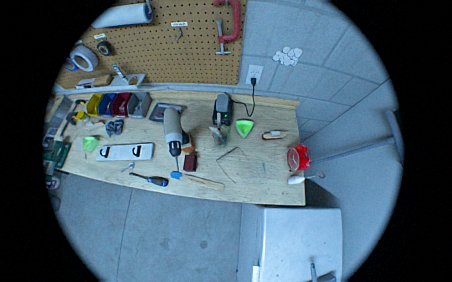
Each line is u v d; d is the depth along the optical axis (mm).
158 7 310
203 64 521
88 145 645
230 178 597
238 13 311
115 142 664
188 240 1231
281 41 406
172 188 579
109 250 1145
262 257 515
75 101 798
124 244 1183
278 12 318
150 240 1217
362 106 576
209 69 545
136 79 546
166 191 573
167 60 507
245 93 698
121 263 1104
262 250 528
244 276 765
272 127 697
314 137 1033
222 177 599
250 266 671
